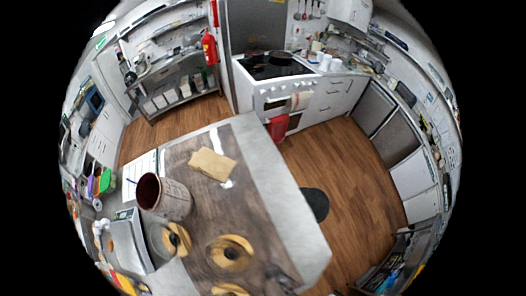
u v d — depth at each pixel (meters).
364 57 1.113
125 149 1.491
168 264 0.232
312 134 1.634
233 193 0.392
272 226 0.340
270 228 0.337
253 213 0.361
